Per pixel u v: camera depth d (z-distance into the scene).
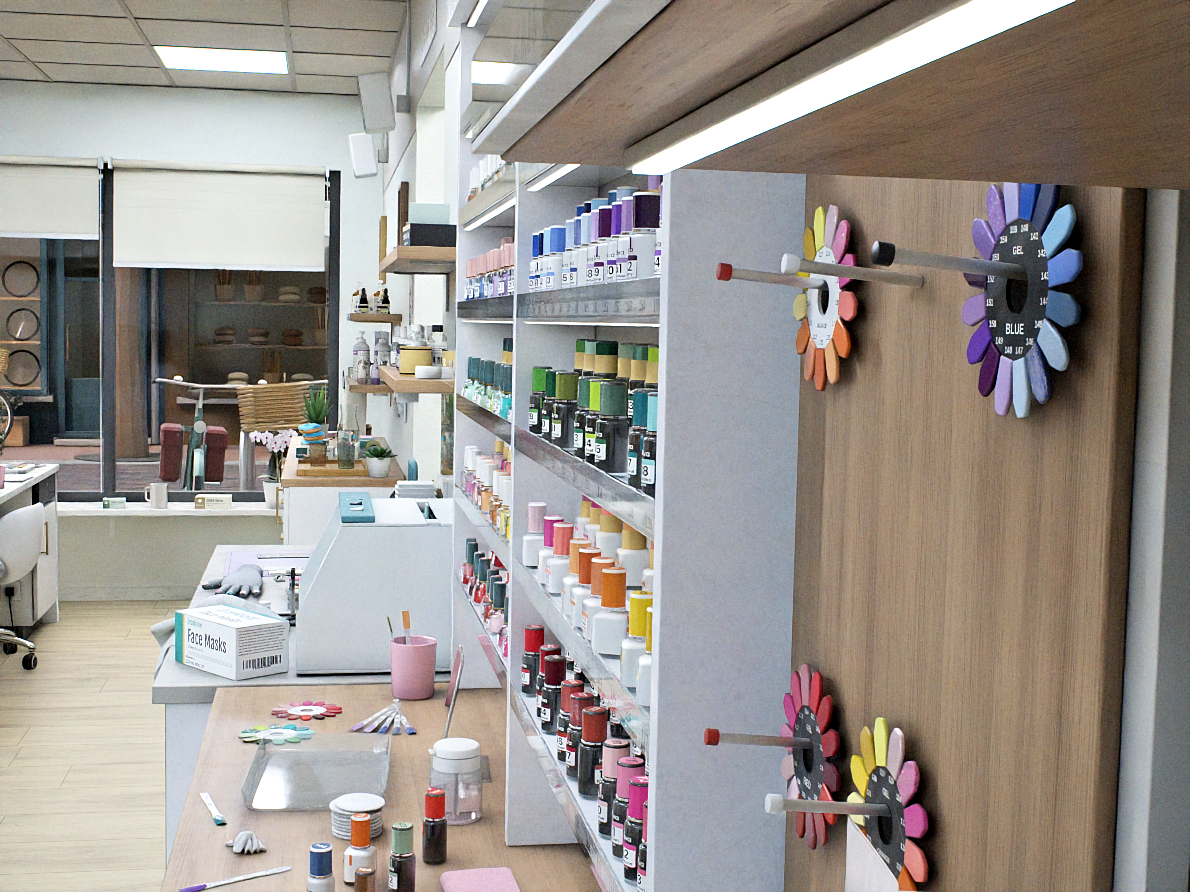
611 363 1.458
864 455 0.801
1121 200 0.545
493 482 1.956
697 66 0.285
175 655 2.526
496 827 1.732
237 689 2.347
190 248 7.747
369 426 7.339
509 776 1.664
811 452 0.887
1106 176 0.465
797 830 0.876
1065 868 0.581
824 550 0.863
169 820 2.381
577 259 1.337
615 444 1.194
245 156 7.780
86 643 6.788
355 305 6.571
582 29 0.258
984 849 0.652
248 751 2.013
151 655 6.578
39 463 7.051
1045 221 0.583
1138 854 0.548
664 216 0.922
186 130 7.718
